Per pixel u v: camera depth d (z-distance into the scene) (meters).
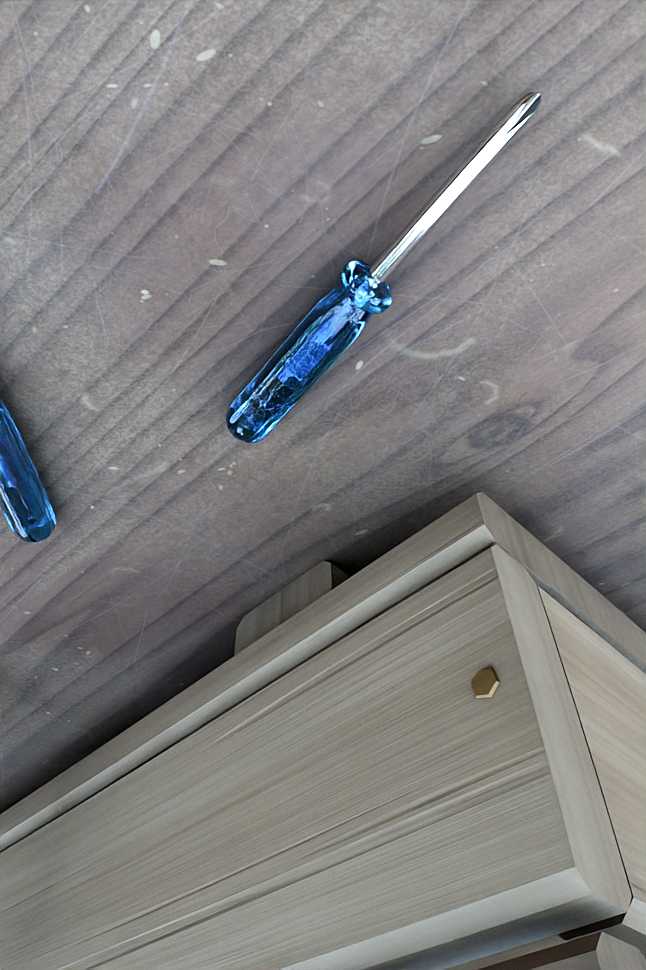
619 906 0.108
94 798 0.221
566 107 0.132
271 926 0.142
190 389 0.171
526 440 0.180
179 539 0.203
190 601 0.220
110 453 0.183
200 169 0.139
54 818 0.240
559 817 0.111
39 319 0.160
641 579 0.212
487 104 0.132
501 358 0.165
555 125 0.134
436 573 0.165
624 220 0.145
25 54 0.127
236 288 0.155
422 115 0.133
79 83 0.130
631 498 0.192
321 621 0.183
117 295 0.156
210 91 0.131
